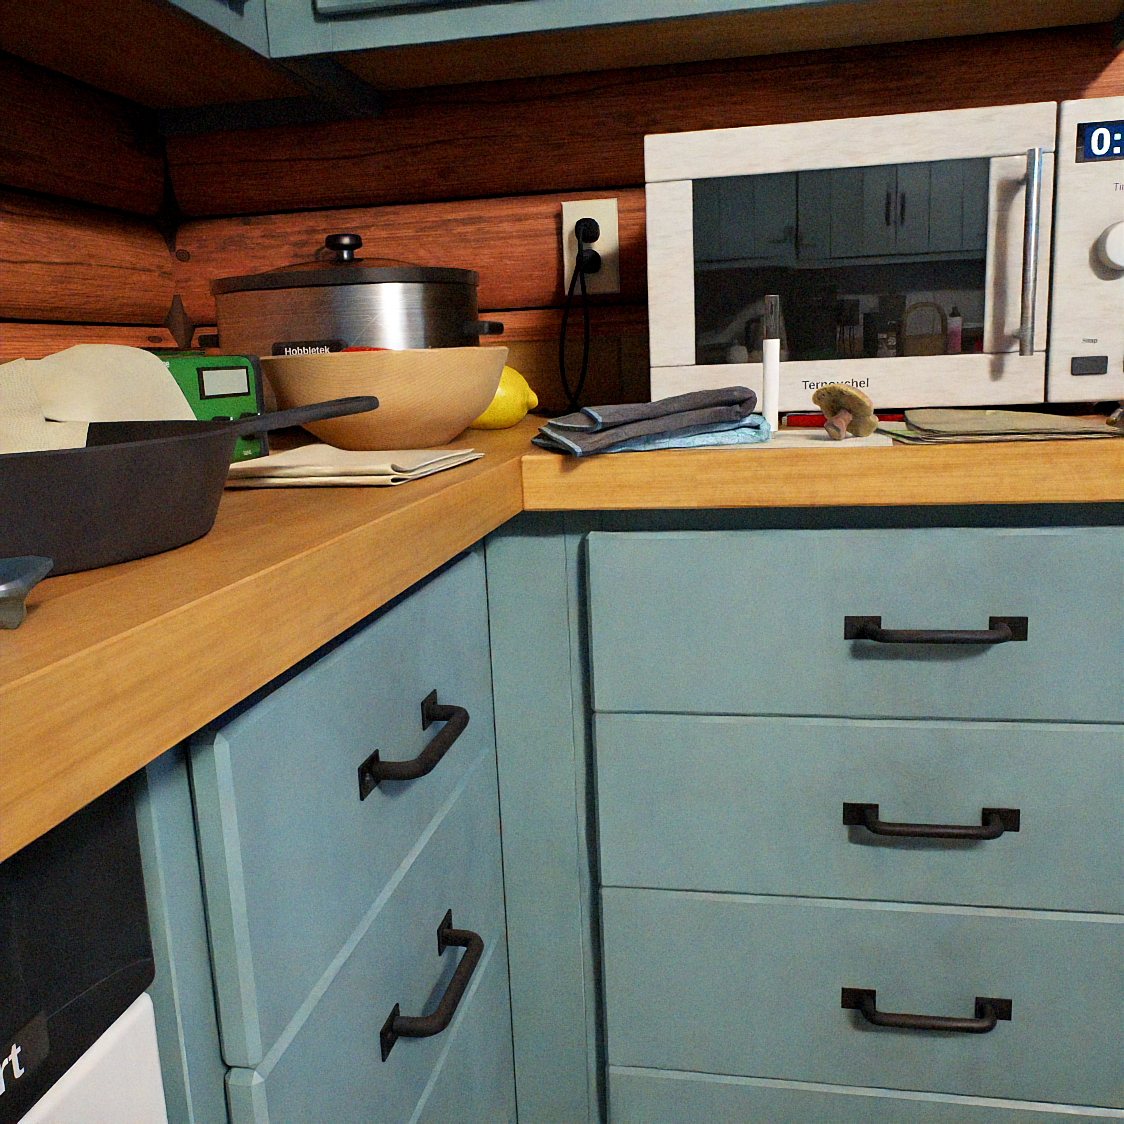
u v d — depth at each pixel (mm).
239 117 1460
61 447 592
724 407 822
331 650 545
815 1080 920
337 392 892
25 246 1228
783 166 981
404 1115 635
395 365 880
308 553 450
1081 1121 882
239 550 459
